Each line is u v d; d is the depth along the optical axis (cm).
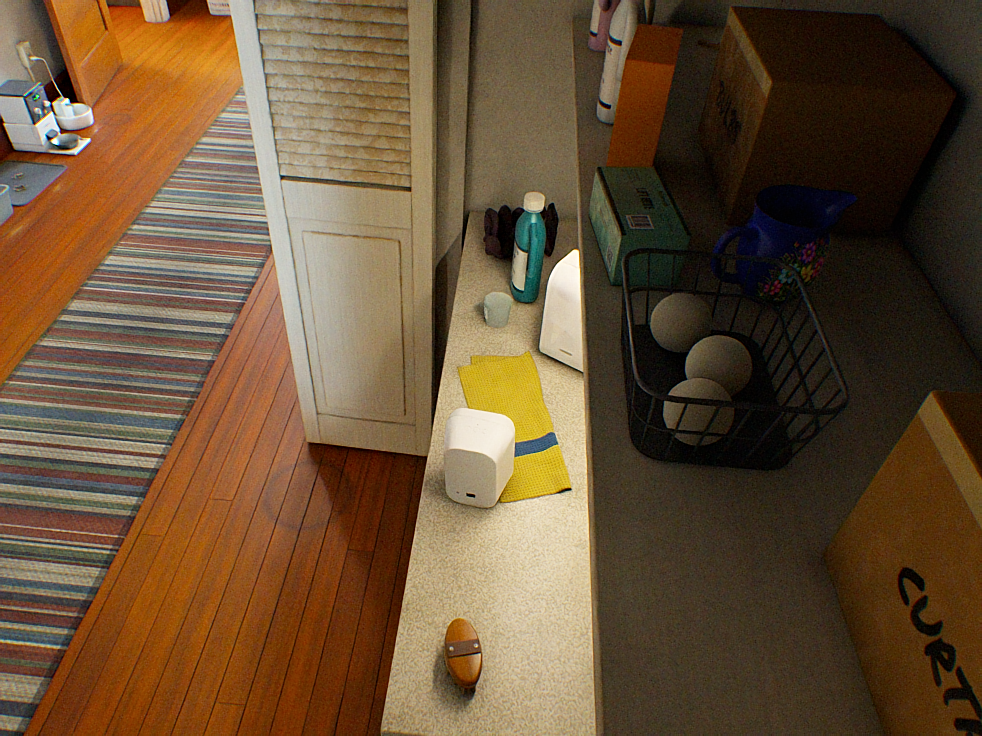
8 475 245.6
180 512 237.1
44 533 229.4
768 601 59.9
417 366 225.9
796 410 62.3
